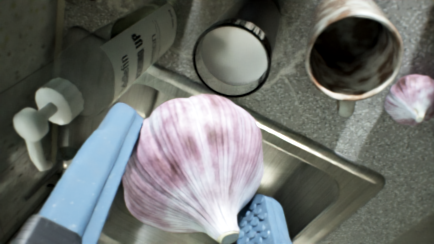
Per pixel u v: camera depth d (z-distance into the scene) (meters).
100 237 0.746
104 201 0.068
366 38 0.322
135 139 0.092
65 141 0.570
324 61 0.325
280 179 0.704
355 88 0.283
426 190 0.413
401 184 0.419
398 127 0.374
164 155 0.100
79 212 0.060
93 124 0.523
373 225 0.477
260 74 0.258
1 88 0.376
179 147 0.099
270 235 0.104
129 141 0.090
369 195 0.441
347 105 0.287
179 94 0.438
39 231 0.051
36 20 0.380
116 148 0.082
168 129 0.100
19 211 0.572
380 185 0.426
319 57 0.323
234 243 0.819
